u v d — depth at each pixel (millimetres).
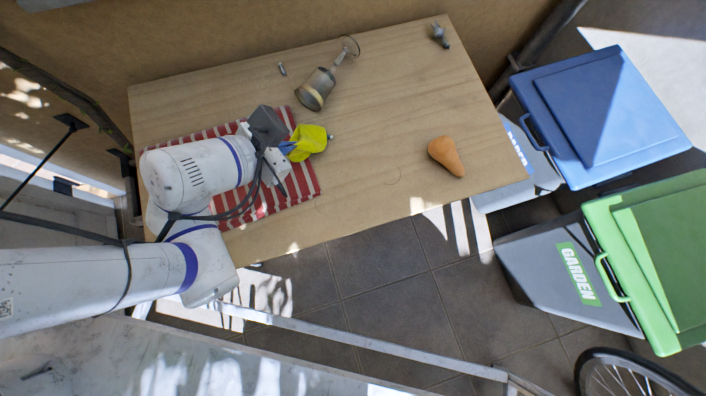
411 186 739
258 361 645
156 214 515
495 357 1266
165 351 644
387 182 740
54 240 1044
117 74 782
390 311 1306
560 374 1255
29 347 639
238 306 1168
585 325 1317
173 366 637
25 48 649
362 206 720
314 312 1295
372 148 766
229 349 650
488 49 1204
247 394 626
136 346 646
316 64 835
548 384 1243
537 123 867
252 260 675
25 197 983
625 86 895
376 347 1138
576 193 1339
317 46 853
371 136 775
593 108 869
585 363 1121
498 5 980
